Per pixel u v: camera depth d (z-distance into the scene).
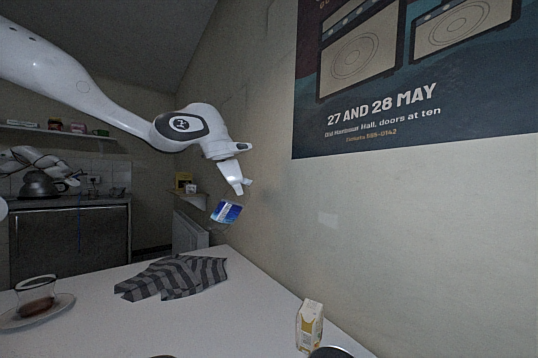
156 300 0.442
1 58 0.253
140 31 1.195
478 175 0.228
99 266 1.316
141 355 0.305
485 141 0.224
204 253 0.723
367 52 0.338
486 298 0.223
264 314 0.404
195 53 1.346
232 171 0.413
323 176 0.418
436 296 0.260
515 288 0.206
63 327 0.358
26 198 1.223
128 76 1.737
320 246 0.424
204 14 1.061
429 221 0.266
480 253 0.227
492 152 0.219
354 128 0.358
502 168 0.213
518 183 0.204
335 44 0.393
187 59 1.469
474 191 0.231
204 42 1.166
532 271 0.197
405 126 0.290
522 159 0.202
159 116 0.376
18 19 1.122
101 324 0.367
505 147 0.212
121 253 1.388
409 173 0.286
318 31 0.430
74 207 1.266
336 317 0.390
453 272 0.246
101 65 1.572
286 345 0.329
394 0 0.303
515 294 0.206
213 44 1.027
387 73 0.311
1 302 0.424
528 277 0.199
